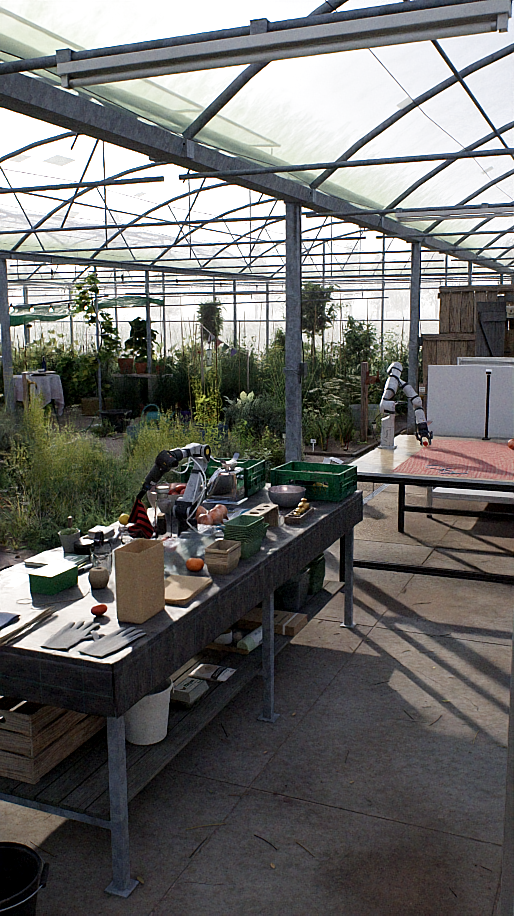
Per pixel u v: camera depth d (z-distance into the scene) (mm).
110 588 3105
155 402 13507
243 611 3282
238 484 4475
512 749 1422
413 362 10127
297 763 3368
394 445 6185
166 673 2723
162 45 2275
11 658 2568
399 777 3261
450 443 6353
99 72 2381
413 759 3391
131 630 2671
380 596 5350
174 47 2247
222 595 3093
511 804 1437
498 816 3003
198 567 3288
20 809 3067
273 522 3991
